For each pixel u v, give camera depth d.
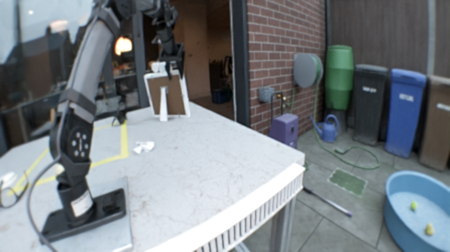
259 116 1.832
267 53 1.759
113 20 0.288
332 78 2.304
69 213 0.195
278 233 0.475
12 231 0.155
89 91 0.243
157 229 0.246
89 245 0.188
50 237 0.166
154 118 0.834
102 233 0.213
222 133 0.597
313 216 1.152
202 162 0.432
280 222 0.461
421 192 0.923
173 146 0.526
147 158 0.461
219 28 9.477
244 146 0.497
